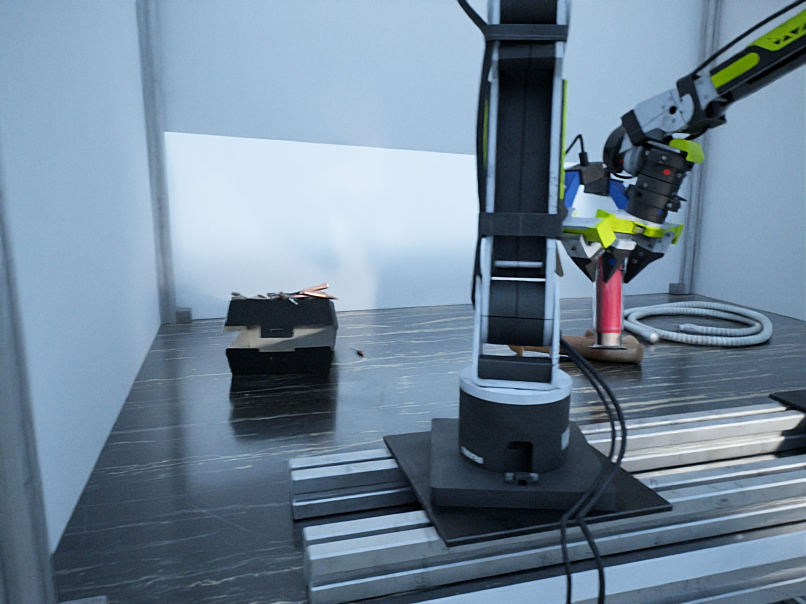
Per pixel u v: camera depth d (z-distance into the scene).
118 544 0.504
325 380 0.916
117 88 0.900
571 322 1.289
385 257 1.403
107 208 0.781
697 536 0.509
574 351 0.544
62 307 0.554
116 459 0.657
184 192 1.264
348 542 0.437
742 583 0.543
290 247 1.342
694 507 0.502
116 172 0.857
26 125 0.481
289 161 1.308
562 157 0.512
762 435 0.673
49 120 0.544
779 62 0.750
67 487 0.541
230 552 0.493
